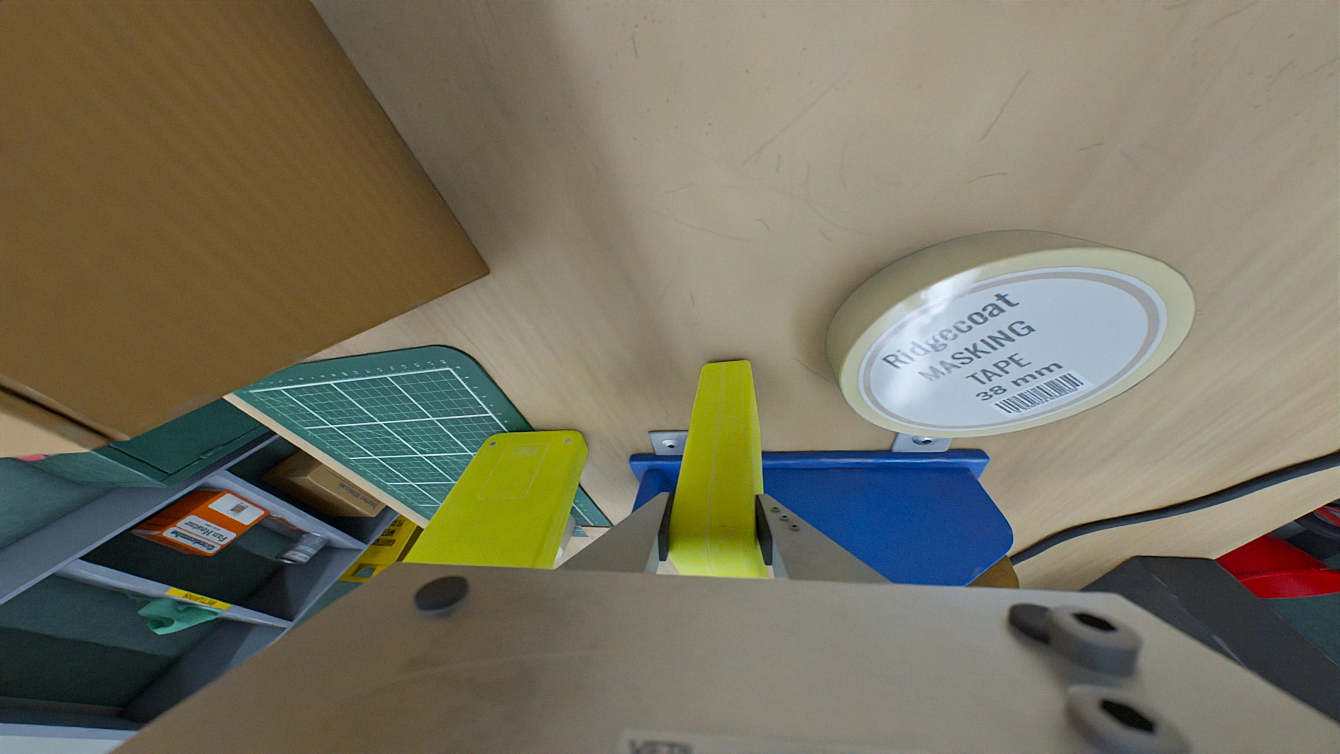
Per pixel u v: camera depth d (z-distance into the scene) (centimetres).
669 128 13.1
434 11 11.7
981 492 21.1
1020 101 11.5
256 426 131.8
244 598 156.9
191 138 8.8
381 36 12.3
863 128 12.4
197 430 117.9
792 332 18.6
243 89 9.9
